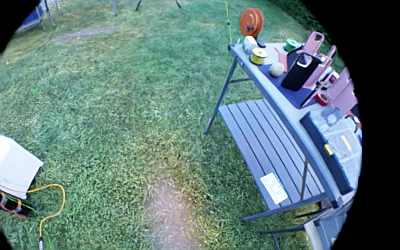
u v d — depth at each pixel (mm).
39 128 1306
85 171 1124
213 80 1682
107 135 1262
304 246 939
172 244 944
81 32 2117
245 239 968
